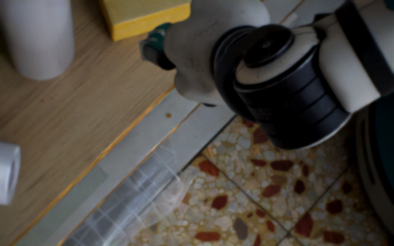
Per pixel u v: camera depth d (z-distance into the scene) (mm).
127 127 974
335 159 1934
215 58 700
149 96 987
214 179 1895
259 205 1887
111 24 964
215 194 1885
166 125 1343
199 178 1893
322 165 1927
